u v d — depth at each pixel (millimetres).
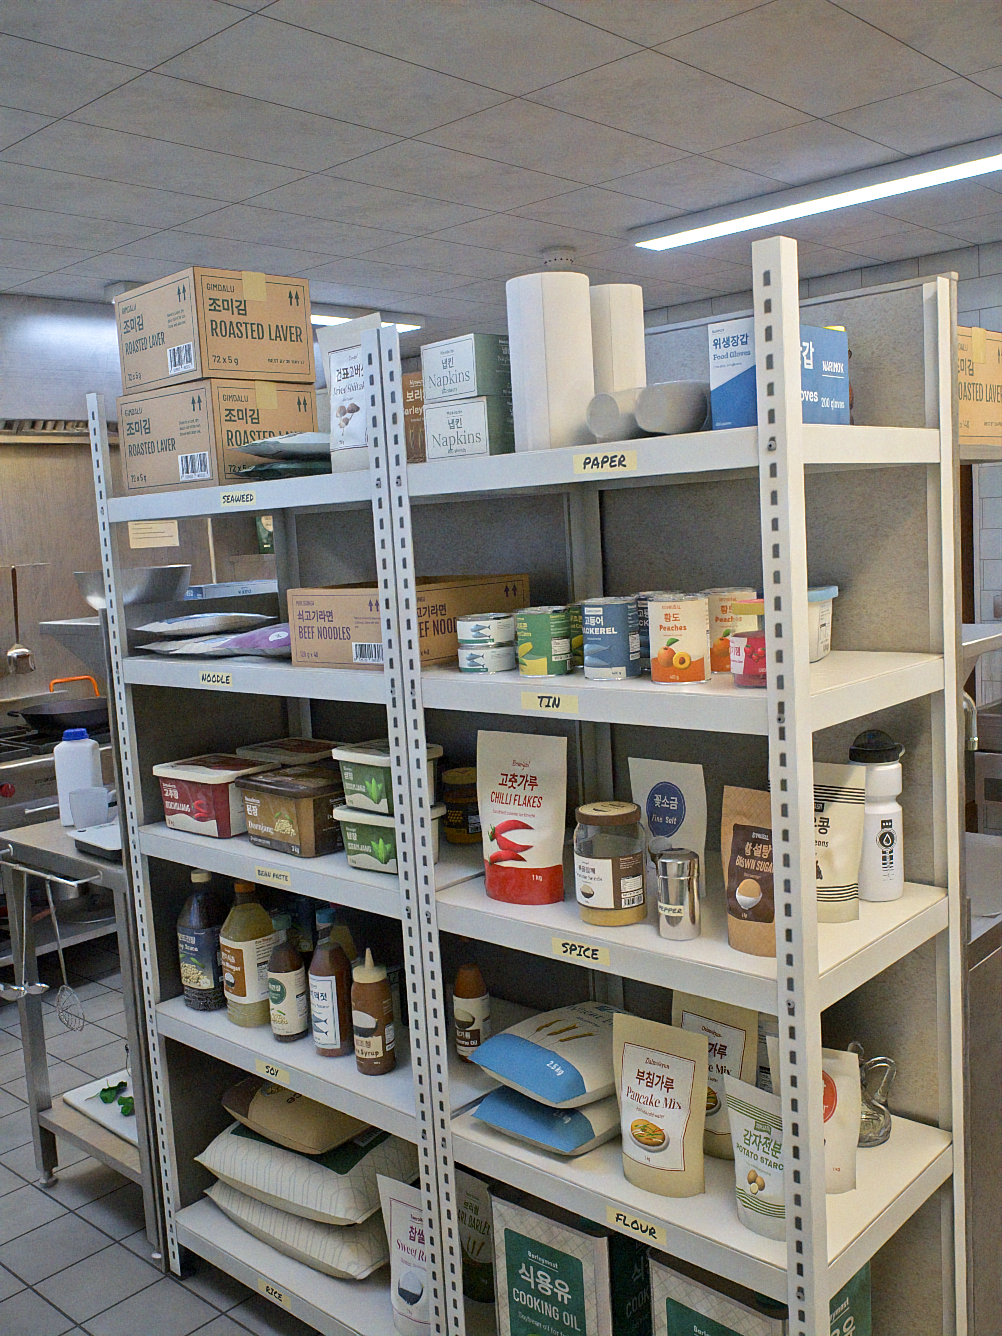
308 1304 2221
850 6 1973
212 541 5324
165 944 2526
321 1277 2294
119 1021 3931
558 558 2194
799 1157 1465
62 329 3902
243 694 2647
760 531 1911
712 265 3977
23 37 1904
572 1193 1733
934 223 3562
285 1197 2310
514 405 1663
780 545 1380
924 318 1687
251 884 2351
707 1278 1670
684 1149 1667
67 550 4854
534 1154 1813
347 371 1959
